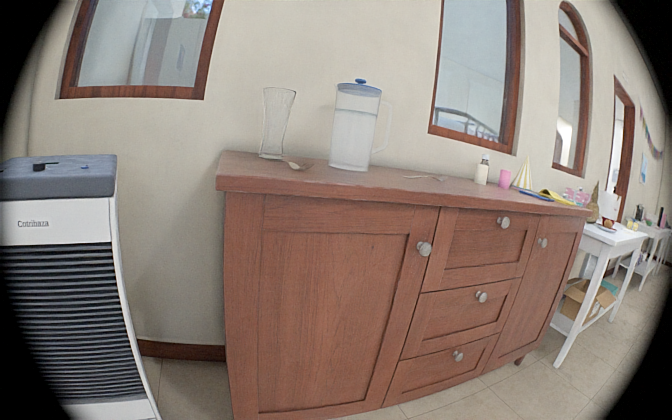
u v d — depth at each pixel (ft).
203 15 12.528
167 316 3.232
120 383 1.560
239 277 1.884
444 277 2.492
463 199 2.262
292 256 2.001
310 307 2.146
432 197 2.151
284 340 2.147
